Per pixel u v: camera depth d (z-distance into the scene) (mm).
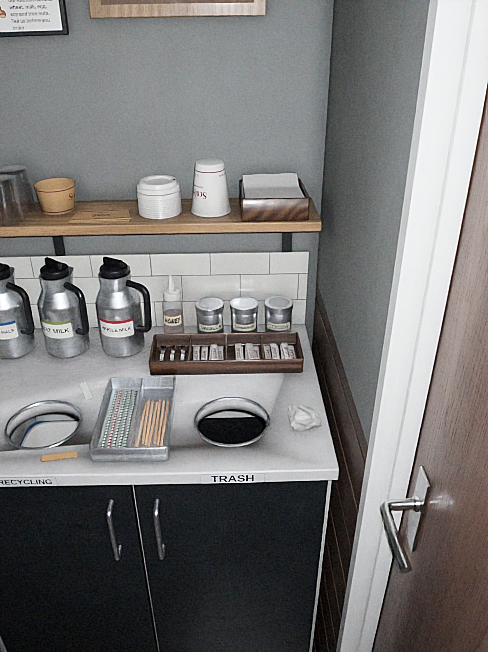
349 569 1107
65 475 1075
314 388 1303
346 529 1145
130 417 1202
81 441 1154
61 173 1328
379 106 835
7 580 1266
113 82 1229
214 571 1264
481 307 657
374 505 976
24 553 1218
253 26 1181
